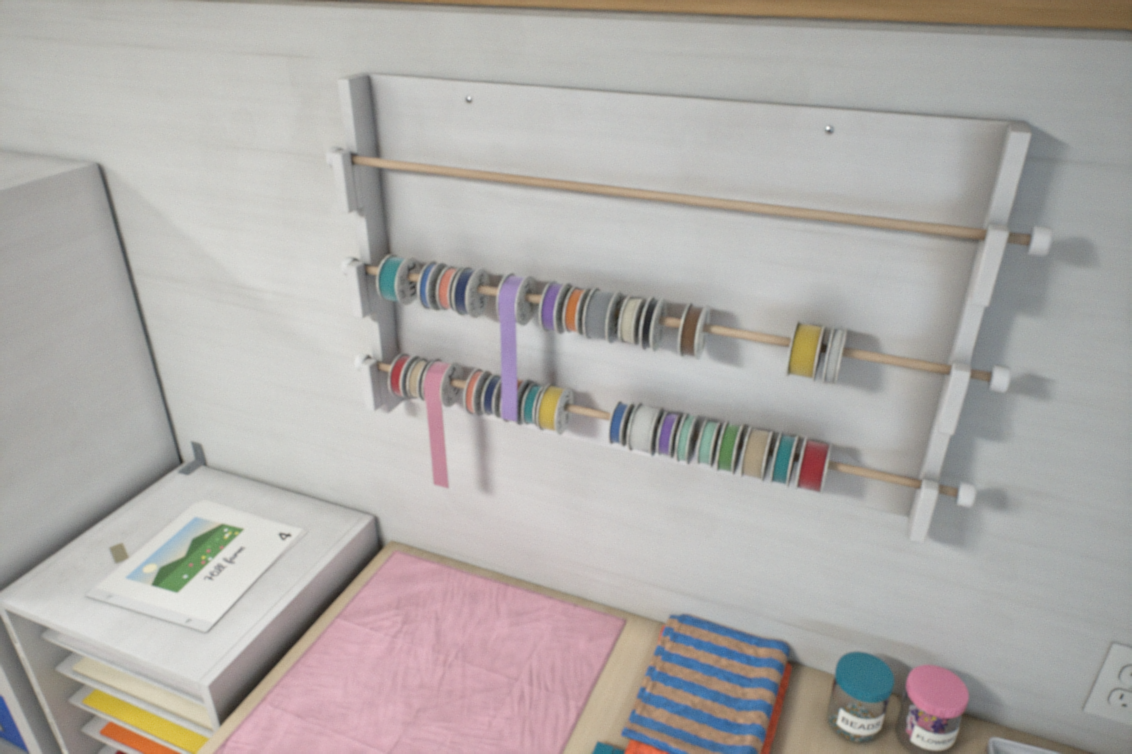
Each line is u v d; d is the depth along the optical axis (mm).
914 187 796
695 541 1115
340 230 1117
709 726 1013
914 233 815
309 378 1271
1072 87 722
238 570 1225
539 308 1030
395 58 969
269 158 1109
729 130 841
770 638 1139
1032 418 863
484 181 980
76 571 1227
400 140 1000
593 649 1158
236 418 1385
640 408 980
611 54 867
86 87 1183
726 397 981
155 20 1082
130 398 1363
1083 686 980
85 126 1219
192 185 1187
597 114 888
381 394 1134
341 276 1153
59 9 1138
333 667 1131
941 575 989
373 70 987
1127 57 697
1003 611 978
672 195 843
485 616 1212
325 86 1024
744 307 921
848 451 949
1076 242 774
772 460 995
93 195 1232
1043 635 971
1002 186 729
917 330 856
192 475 1439
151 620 1141
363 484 1333
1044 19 692
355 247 1120
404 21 943
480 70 933
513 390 1009
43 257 1177
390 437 1259
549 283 950
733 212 877
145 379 1384
